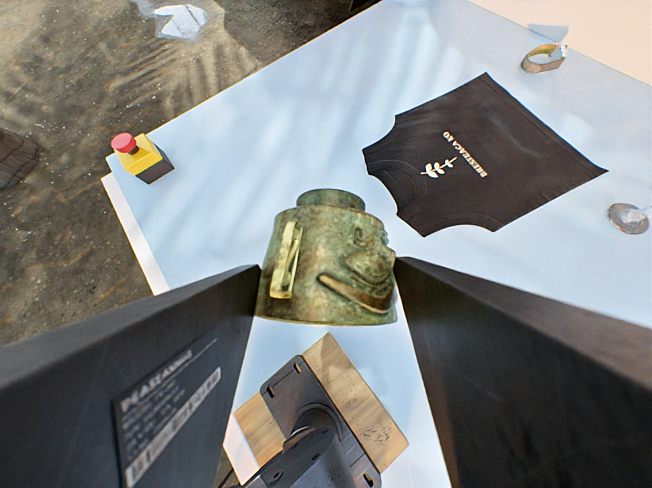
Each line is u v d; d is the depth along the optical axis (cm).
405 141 44.5
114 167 48.3
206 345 5.6
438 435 6.0
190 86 164.9
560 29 50.3
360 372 31.4
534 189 38.8
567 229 36.4
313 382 29.1
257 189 43.6
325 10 186.8
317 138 47.0
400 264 8.8
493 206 38.3
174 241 40.9
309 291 7.9
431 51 54.0
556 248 35.5
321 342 31.6
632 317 31.4
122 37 194.8
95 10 214.9
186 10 202.8
